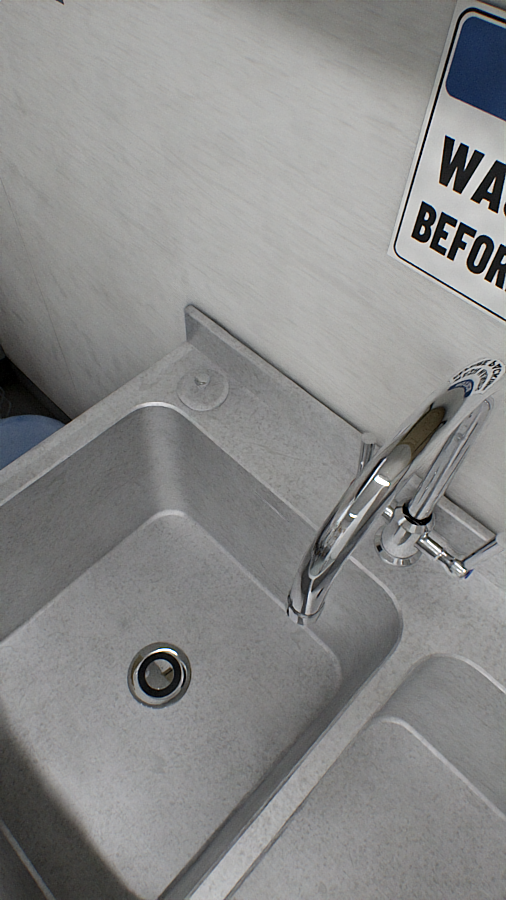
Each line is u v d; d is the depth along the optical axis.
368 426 0.655
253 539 0.825
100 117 0.666
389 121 0.412
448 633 0.605
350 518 0.314
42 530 0.763
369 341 0.568
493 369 0.341
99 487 0.800
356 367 0.606
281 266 0.595
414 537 0.589
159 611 0.883
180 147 0.596
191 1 0.474
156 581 0.908
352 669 0.786
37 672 0.831
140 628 0.868
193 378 0.768
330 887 0.707
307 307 0.605
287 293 0.615
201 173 0.597
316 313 0.600
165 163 0.631
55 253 1.015
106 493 0.822
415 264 0.467
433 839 0.736
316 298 0.586
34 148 0.831
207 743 0.788
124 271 0.862
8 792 0.752
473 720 0.661
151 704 0.811
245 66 0.474
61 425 1.371
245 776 0.768
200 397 0.752
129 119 0.629
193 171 0.604
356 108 0.425
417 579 0.635
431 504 0.549
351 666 0.792
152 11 0.511
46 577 0.839
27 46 0.686
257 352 0.730
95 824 0.736
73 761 0.773
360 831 0.739
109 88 0.622
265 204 0.556
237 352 0.729
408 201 0.437
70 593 0.894
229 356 0.750
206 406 0.747
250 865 0.495
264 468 0.706
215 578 0.912
